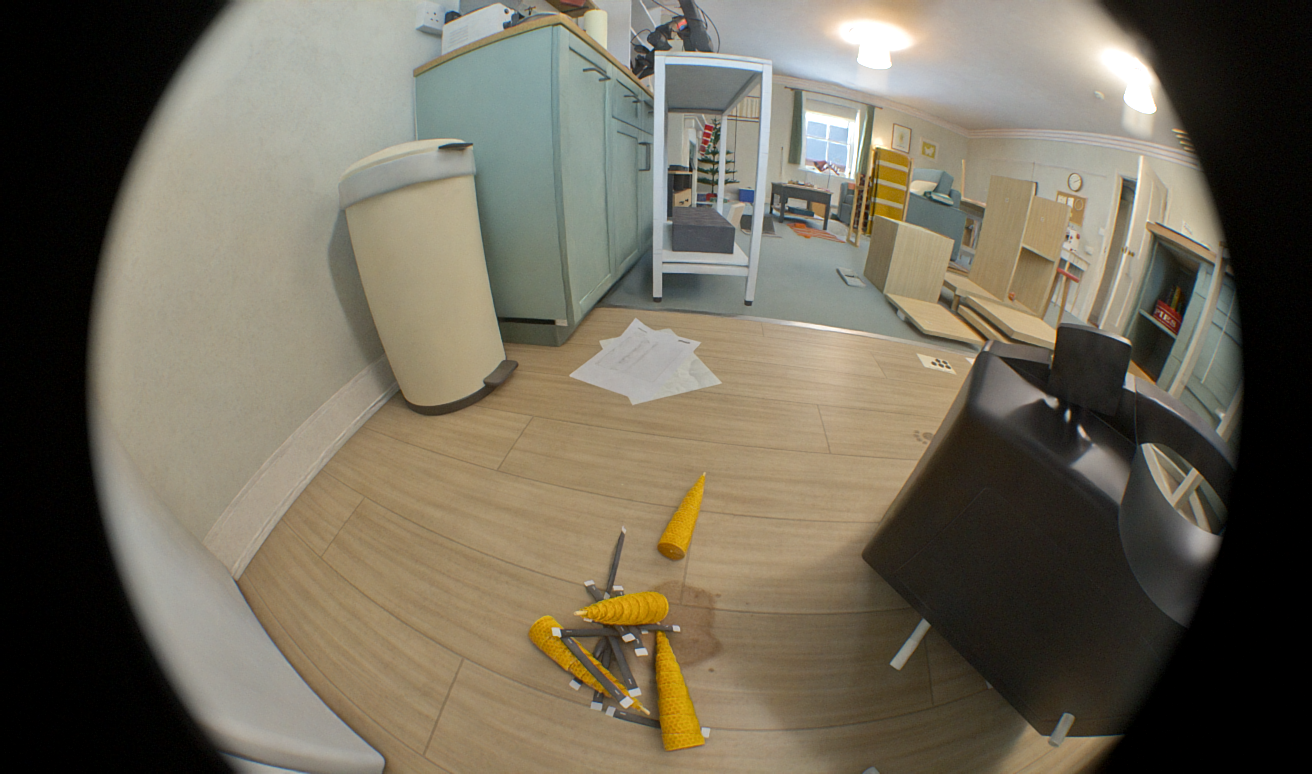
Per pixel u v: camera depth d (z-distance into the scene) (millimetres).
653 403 693
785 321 1040
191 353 172
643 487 518
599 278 969
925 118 3780
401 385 608
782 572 393
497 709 230
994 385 144
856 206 2456
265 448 341
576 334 944
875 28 1739
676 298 1180
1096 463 78
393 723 172
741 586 381
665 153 1579
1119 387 65
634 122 1000
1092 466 79
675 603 364
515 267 759
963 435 158
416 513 436
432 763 149
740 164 5244
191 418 173
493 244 730
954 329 1010
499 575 376
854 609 335
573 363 816
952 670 225
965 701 182
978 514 162
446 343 578
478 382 669
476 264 593
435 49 491
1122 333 578
